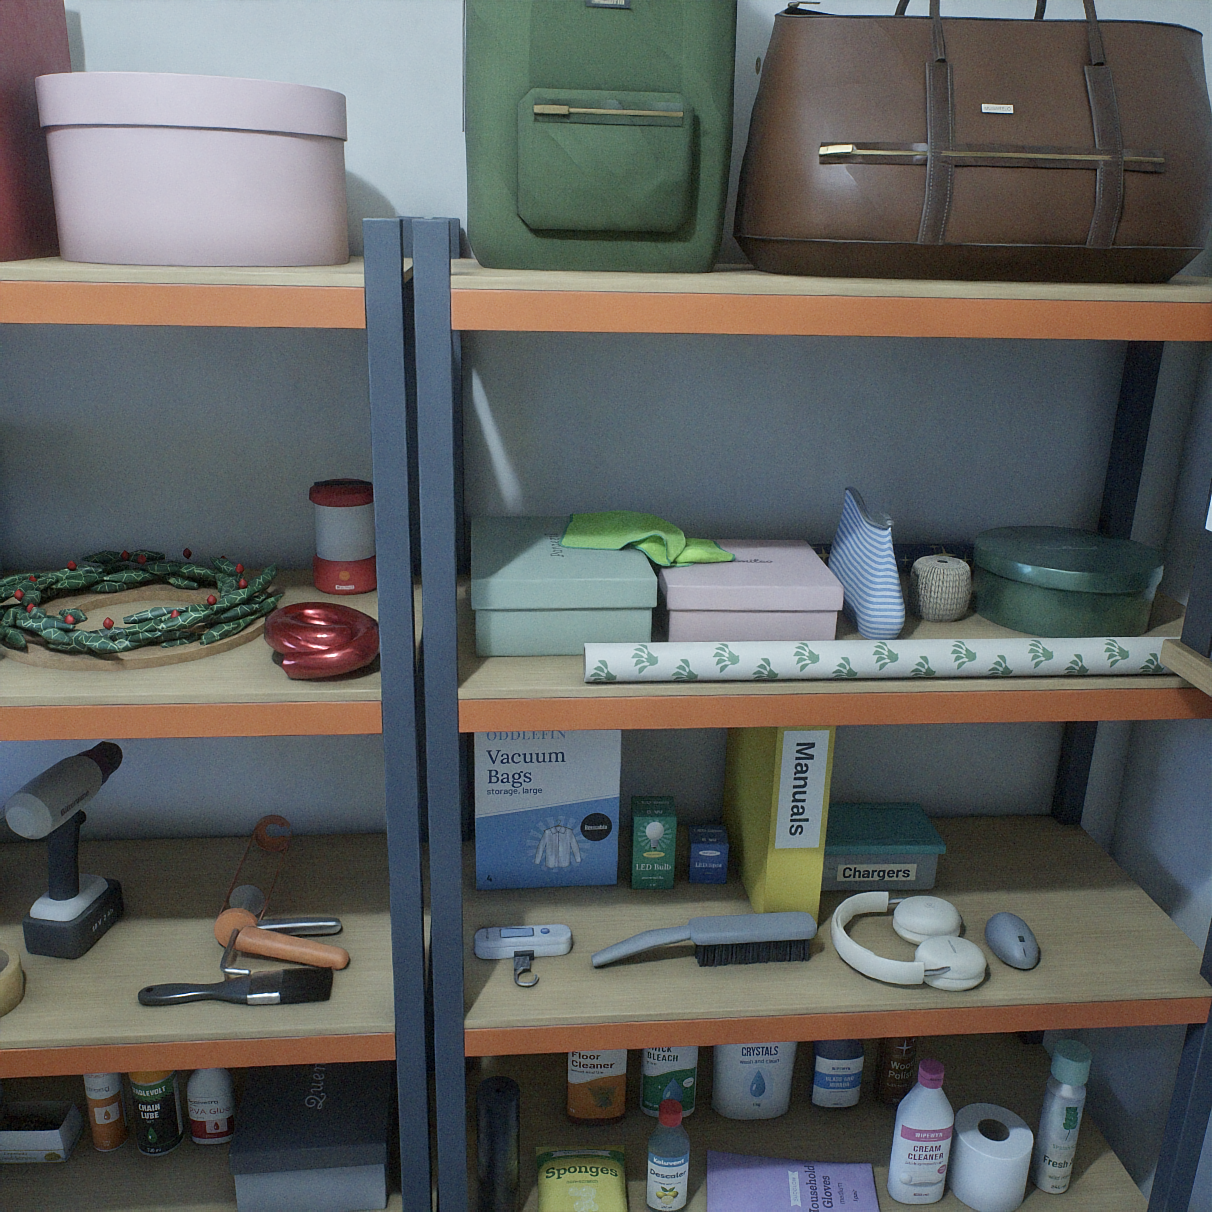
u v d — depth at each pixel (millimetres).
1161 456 1719
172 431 1572
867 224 1195
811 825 1501
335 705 1220
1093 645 1292
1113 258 1234
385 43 1446
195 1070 1704
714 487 1669
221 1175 1670
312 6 1425
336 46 1442
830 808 1712
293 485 1611
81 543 1609
